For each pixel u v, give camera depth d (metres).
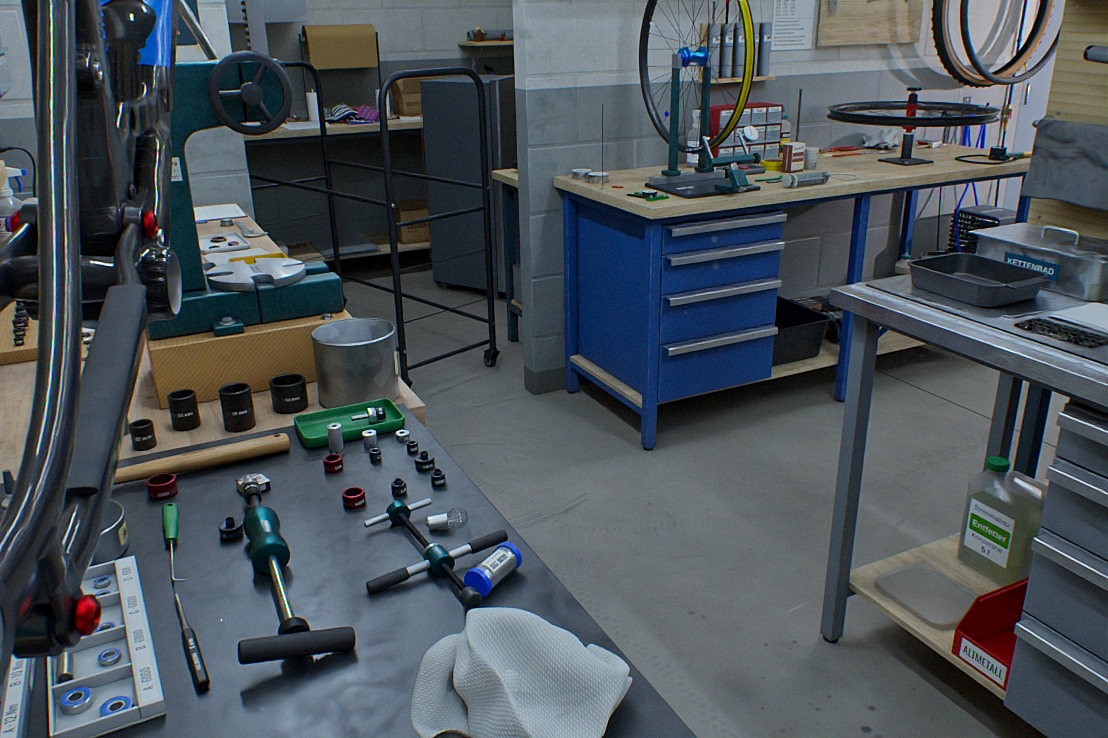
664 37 3.231
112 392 0.409
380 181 5.794
